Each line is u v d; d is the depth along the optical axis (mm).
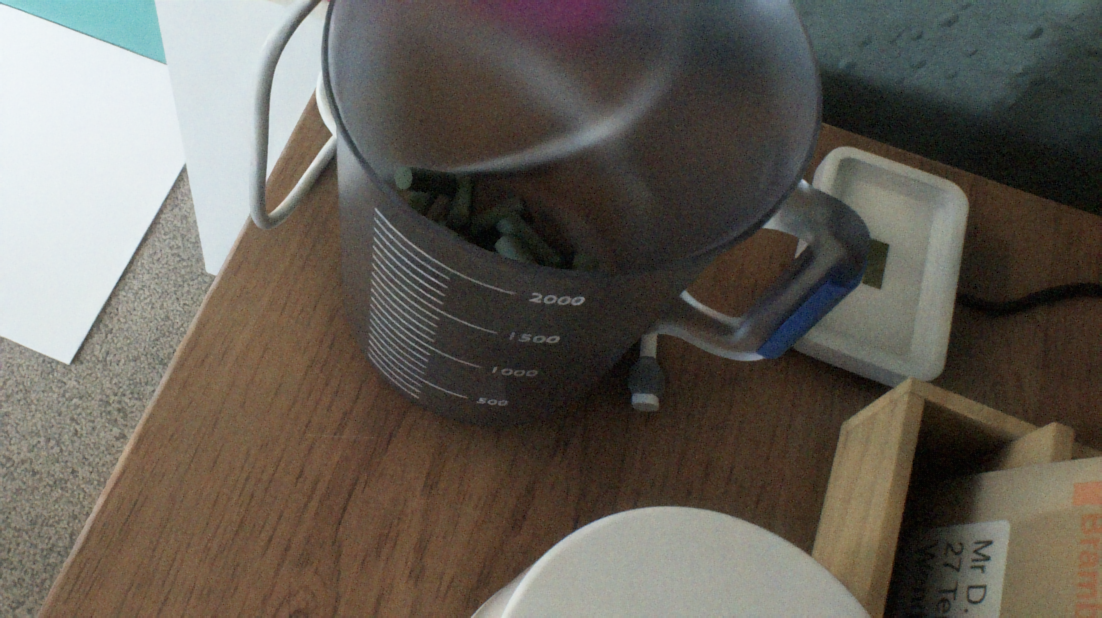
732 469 448
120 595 422
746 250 497
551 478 445
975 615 362
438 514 438
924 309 467
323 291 485
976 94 544
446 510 439
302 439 452
